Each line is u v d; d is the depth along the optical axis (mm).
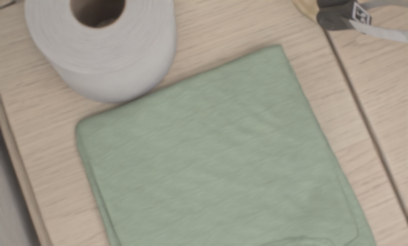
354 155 580
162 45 516
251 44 599
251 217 560
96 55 495
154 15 501
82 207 569
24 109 586
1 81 590
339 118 586
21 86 590
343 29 556
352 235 553
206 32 601
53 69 593
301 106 570
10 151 591
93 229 565
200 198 562
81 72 492
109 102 586
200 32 600
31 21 500
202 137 573
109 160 563
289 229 558
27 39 598
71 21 500
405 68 595
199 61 595
